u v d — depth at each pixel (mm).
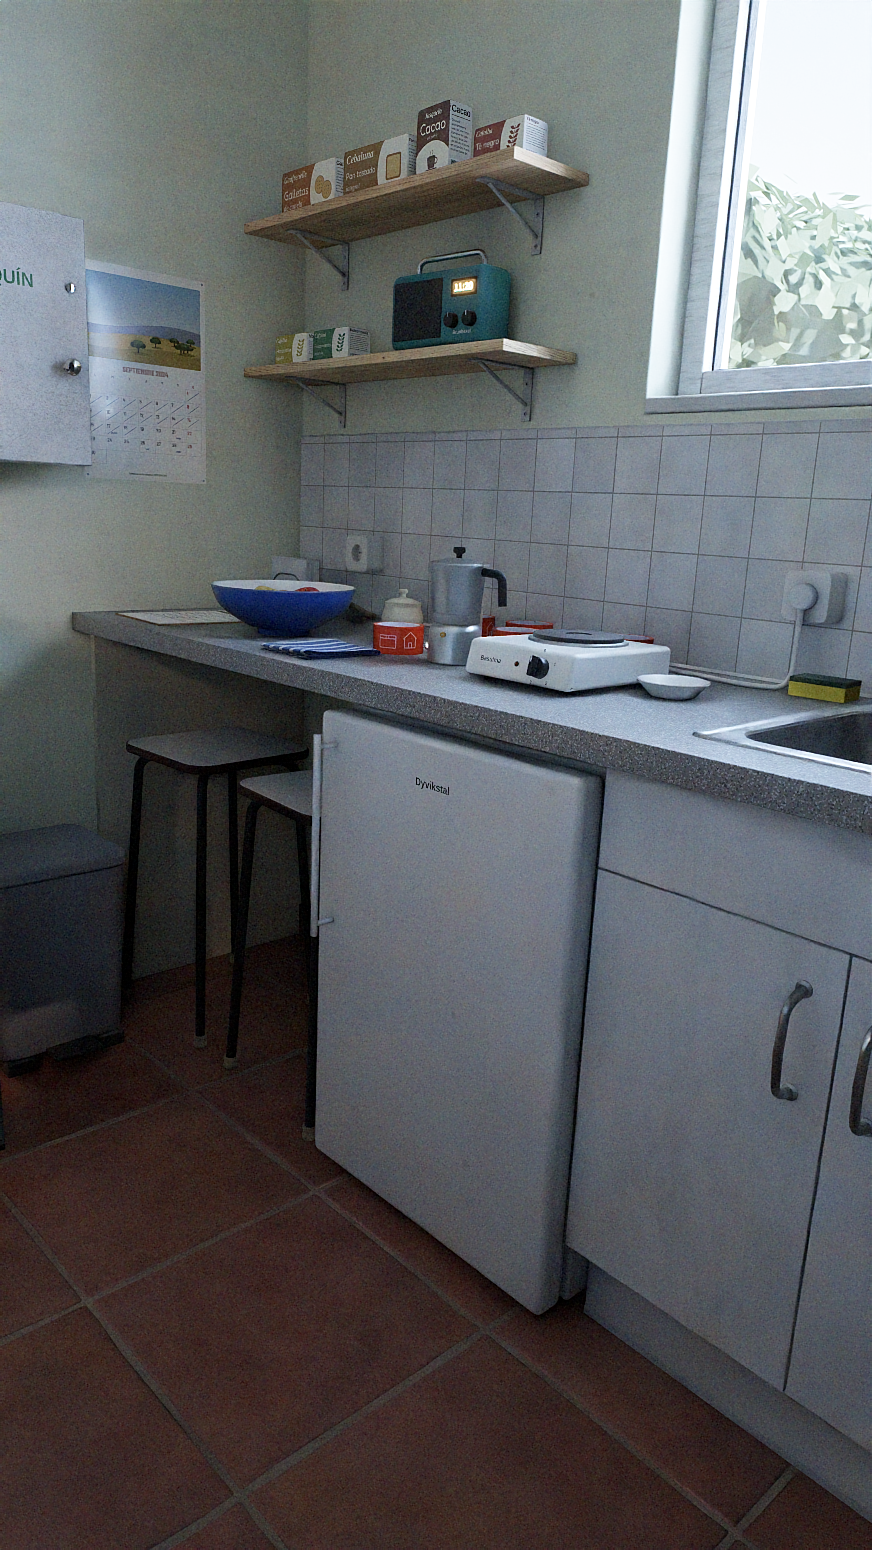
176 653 2039
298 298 2572
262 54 2379
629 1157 1413
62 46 2099
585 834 1360
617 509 1979
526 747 1488
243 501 2589
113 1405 1406
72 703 2405
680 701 1559
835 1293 1211
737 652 1835
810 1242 1226
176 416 2423
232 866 2678
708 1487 1327
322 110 2445
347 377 2388
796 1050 1205
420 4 2179
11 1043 2168
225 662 1913
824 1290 1221
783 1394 1362
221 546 2575
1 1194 1820
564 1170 1496
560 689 1547
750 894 1221
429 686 1588
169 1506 1269
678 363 1952
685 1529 1270
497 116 2072
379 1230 1771
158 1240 1722
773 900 1200
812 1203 1219
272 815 2826
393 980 1675
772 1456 1375
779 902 1195
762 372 1831
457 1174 1624
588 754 1318
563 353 1984
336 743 1695
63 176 2152
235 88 2354
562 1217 1519
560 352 1979
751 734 1346
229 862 2765
